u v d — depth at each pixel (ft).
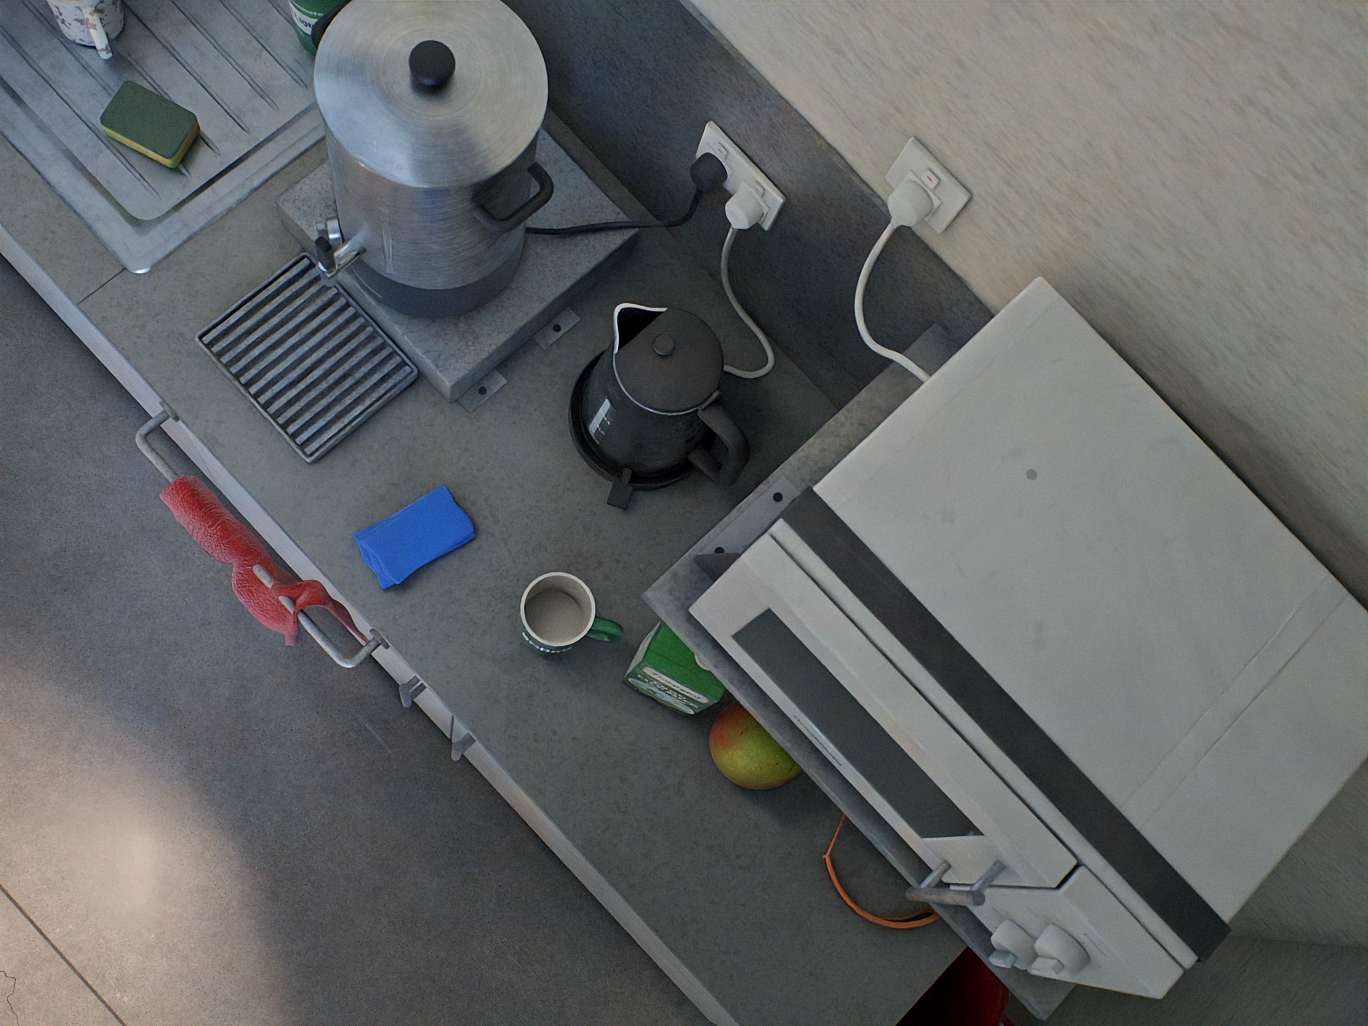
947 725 3.722
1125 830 3.720
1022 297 4.012
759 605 3.910
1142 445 3.971
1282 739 3.850
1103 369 4.003
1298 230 3.446
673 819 5.541
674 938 5.446
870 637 3.745
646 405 5.132
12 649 8.104
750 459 5.901
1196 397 4.189
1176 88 3.426
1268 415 4.001
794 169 4.936
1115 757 3.767
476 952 8.142
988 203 4.298
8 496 8.278
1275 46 3.129
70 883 7.891
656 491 5.810
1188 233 3.739
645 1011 8.215
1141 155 3.671
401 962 8.068
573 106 5.910
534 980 8.158
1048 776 3.719
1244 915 6.554
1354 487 3.937
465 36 4.527
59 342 8.512
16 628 8.131
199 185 5.802
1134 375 4.014
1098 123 3.708
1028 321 3.998
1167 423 3.998
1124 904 3.696
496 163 4.495
